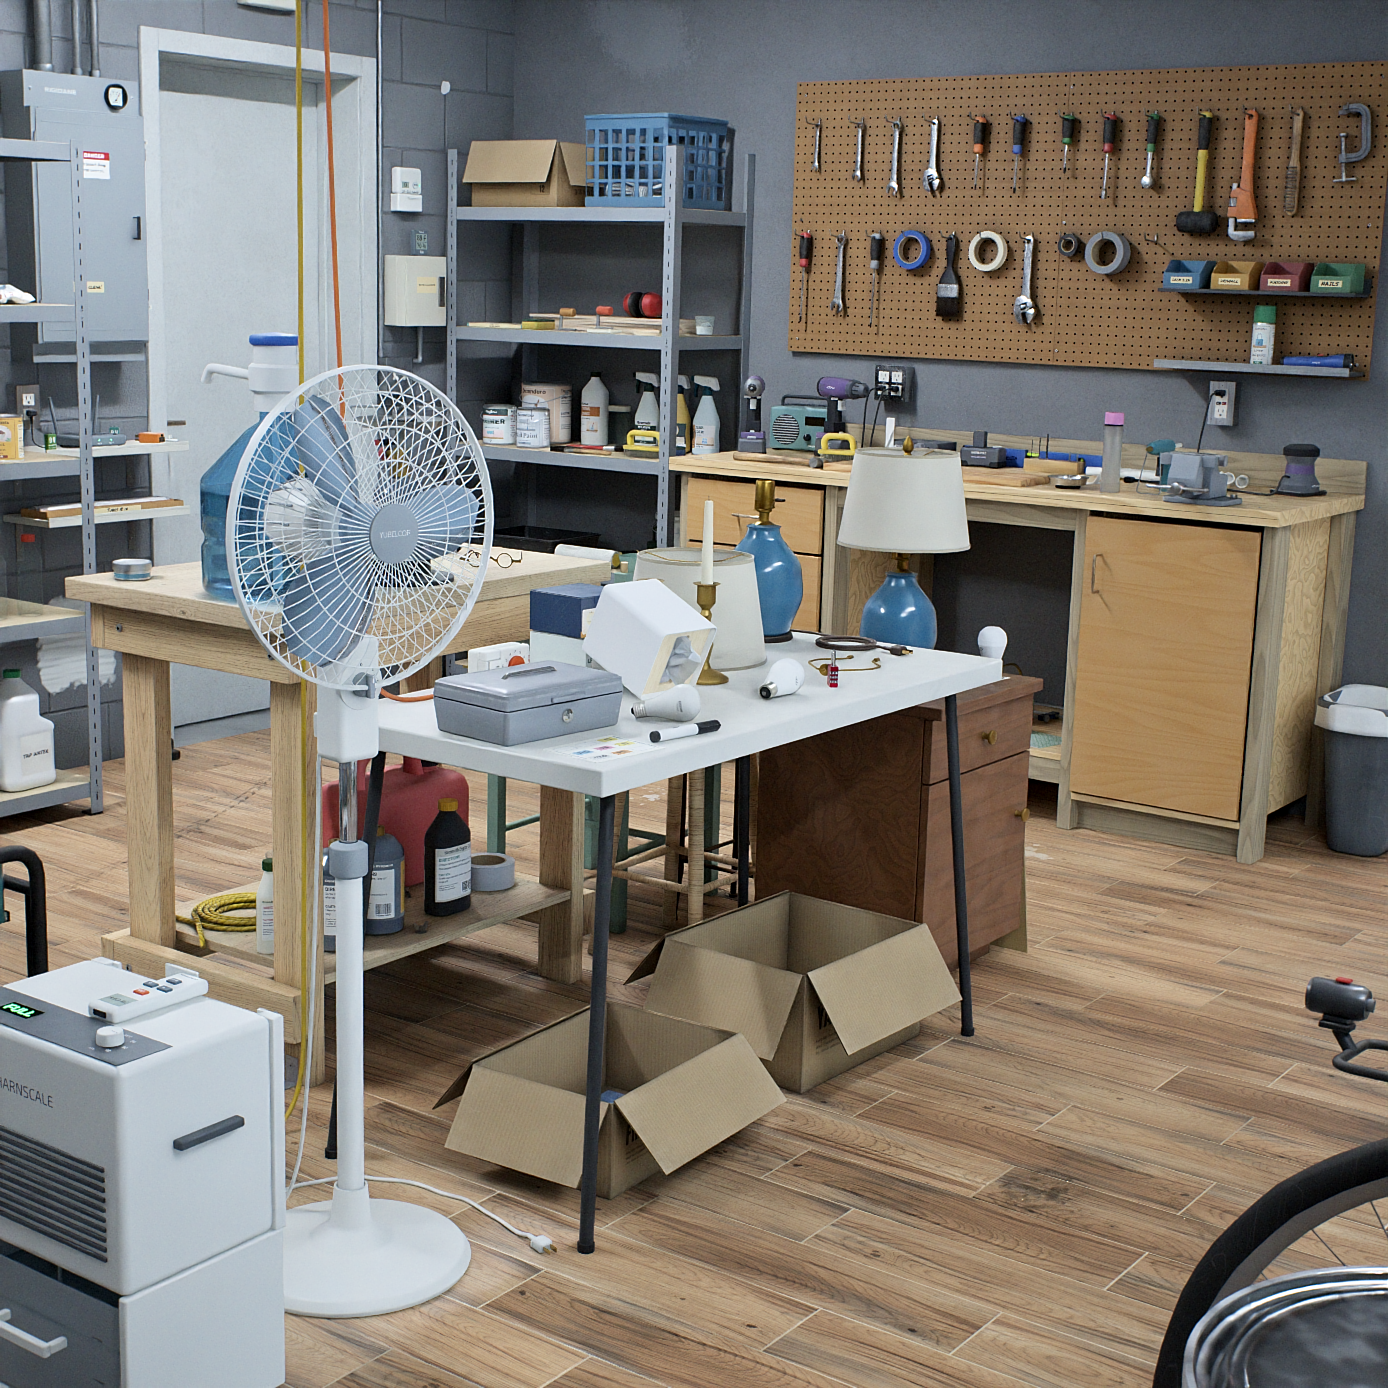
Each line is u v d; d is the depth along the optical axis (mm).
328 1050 3869
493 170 6637
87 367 5243
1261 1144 3560
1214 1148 3538
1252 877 5173
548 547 6810
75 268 5173
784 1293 2993
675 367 6343
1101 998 4266
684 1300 2964
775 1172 3396
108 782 5802
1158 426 5874
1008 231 6029
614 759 3007
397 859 3890
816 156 6347
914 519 4128
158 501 5888
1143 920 4798
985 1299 2991
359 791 4141
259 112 6397
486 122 6966
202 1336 2547
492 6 6912
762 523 3989
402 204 6652
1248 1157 3505
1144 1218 3265
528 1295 2966
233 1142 2543
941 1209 3277
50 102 5476
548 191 6565
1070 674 5504
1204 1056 3960
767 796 4292
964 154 6075
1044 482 5616
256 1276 2608
